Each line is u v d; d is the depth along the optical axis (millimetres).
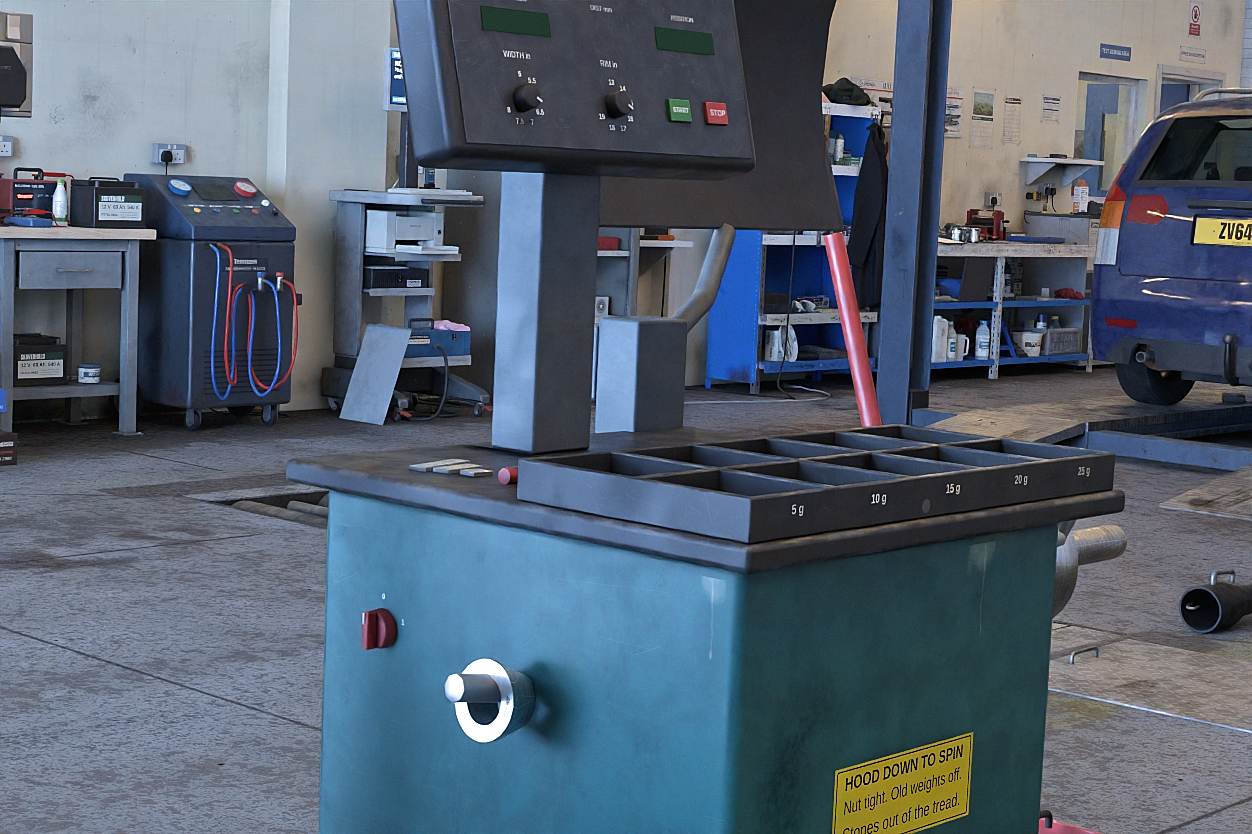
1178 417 9963
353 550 1942
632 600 1711
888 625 1780
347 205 9809
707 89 2115
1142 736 4557
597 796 1748
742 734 1652
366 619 1899
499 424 2079
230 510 6989
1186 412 10016
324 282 9946
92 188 8542
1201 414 10124
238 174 9690
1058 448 2010
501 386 2075
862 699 1764
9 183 8549
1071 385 13016
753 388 11611
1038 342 13624
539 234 2030
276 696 4576
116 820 3674
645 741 1708
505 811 1823
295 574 5947
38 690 4539
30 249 8363
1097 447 9358
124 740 4179
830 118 11790
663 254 11510
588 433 2103
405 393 10565
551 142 1943
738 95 2149
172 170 9428
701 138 2098
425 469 1904
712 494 1616
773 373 12458
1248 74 16462
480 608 1832
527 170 1974
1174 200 9574
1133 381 10166
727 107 2134
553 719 1778
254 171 9753
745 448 1961
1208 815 3989
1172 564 6738
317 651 5017
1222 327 9364
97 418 9277
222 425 9227
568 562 1757
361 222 9760
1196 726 4664
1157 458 9163
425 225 9886
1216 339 9383
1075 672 5116
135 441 8585
